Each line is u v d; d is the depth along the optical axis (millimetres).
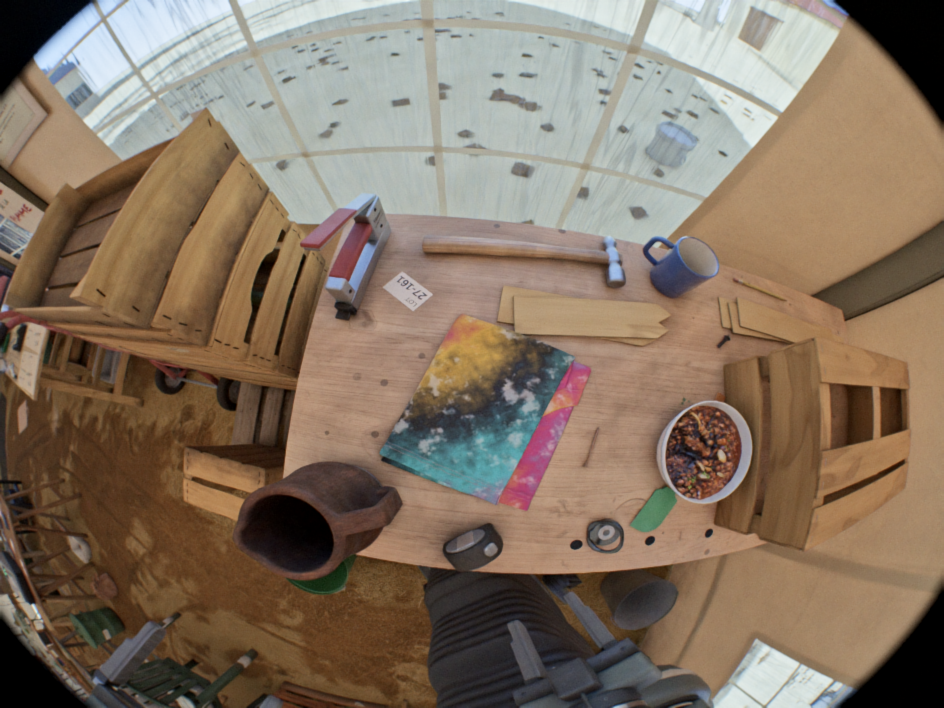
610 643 171
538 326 455
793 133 226
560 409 432
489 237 502
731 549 367
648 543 381
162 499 1144
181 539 1093
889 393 291
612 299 475
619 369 448
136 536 1064
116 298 204
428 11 201
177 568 1040
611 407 435
